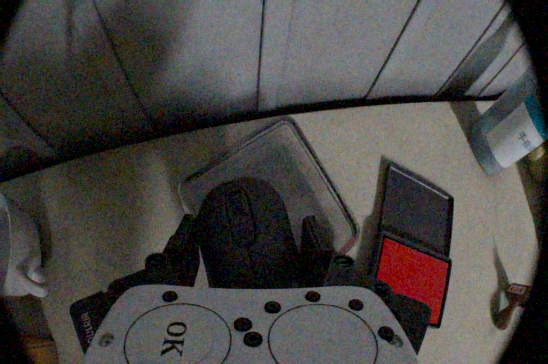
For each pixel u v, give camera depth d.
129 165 0.252
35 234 0.191
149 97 0.236
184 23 0.174
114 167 0.250
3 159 0.217
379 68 0.269
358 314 0.069
